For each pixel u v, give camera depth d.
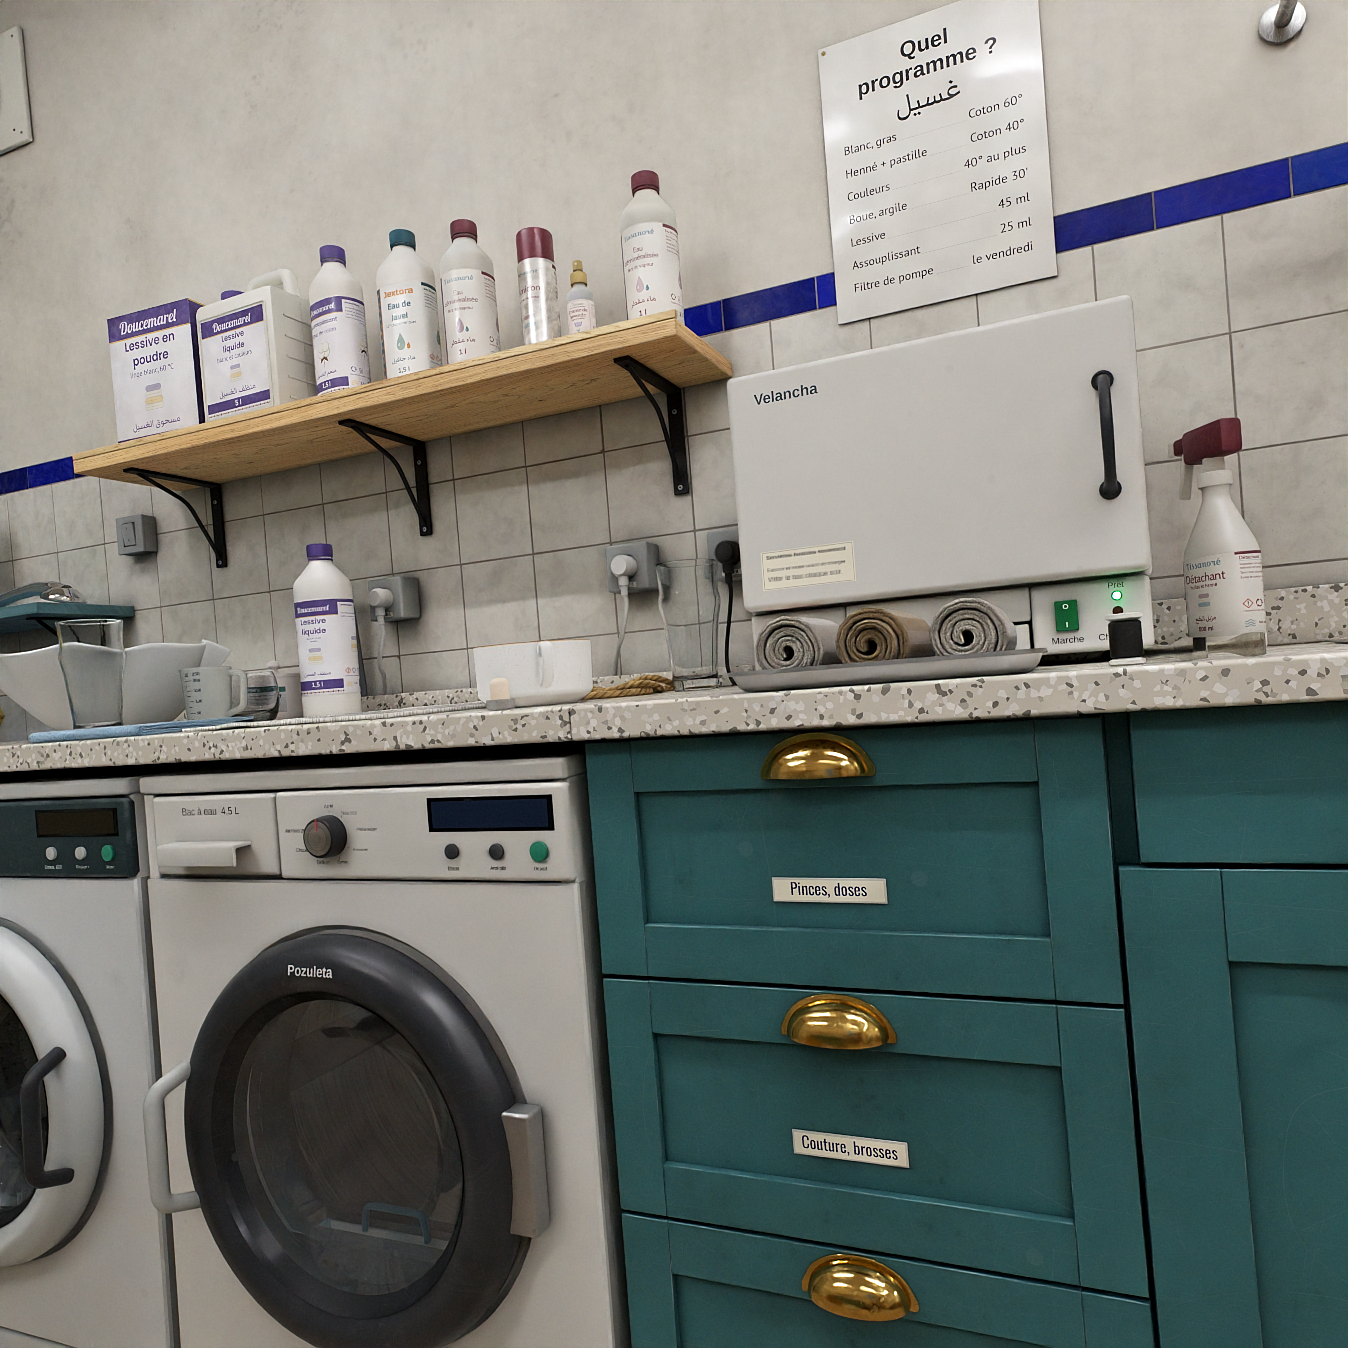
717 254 1.479
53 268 2.068
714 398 1.488
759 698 0.839
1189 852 0.732
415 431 1.633
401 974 0.980
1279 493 1.200
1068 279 1.286
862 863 0.839
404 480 1.658
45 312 2.083
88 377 2.039
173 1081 1.069
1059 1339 0.781
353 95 1.741
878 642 0.828
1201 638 0.729
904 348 1.043
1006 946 0.786
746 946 0.875
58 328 2.069
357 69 1.735
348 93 1.745
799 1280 0.866
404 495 1.727
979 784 0.798
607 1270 0.938
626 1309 0.968
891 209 1.369
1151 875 0.742
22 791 1.249
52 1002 1.197
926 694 0.783
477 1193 0.932
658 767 0.904
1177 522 1.244
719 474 1.489
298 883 1.073
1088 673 0.735
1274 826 0.709
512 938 0.964
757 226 1.453
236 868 1.104
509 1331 0.981
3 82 2.087
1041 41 1.290
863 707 0.803
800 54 1.419
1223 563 1.067
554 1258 0.957
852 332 1.401
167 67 1.917
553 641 1.031
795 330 1.434
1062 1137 0.782
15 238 2.110
